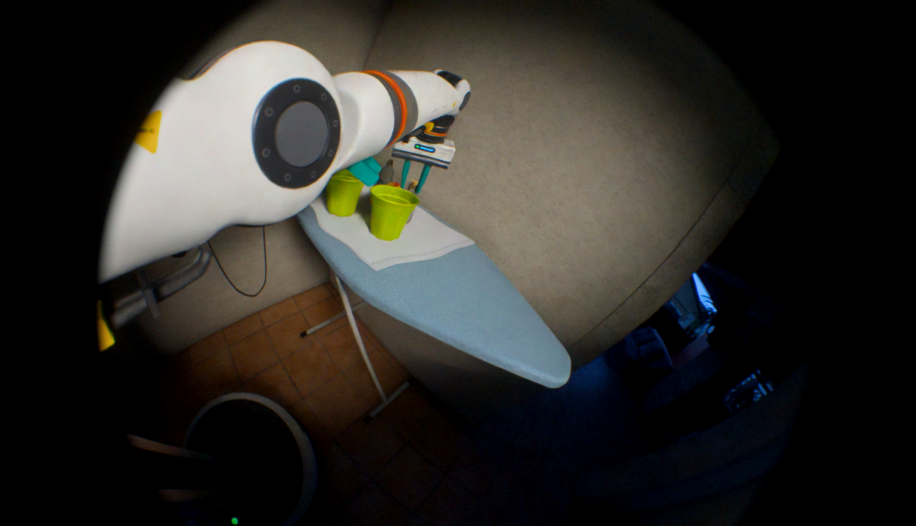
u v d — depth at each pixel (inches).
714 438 13.59
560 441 43.57
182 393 13.26
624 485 23.80
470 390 32.99
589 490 30.04
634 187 11.17
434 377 37.59
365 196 17.97
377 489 23.29
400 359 42.47
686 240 9.94
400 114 4.55
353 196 12.88
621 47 5.35
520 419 44.84
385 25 12.04
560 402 53.83
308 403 28.08
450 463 31.63
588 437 47.36
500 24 8.44
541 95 11.42
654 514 17.57
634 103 7.81
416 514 22.30
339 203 12.59
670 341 150.19
